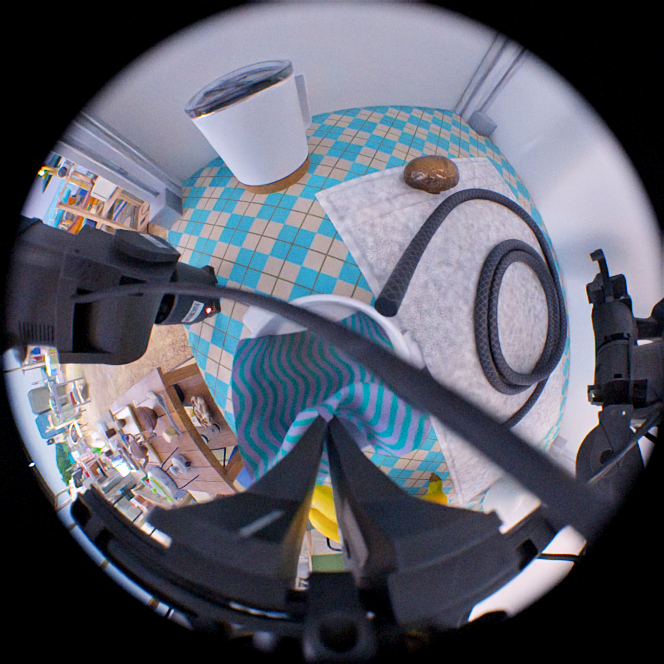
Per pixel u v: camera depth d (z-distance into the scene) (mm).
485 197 134
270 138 82
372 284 153
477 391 159
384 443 87
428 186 120
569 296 143
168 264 84
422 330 155
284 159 111
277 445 106
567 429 148
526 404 154
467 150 140
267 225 154
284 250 155
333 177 149
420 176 116
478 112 96
